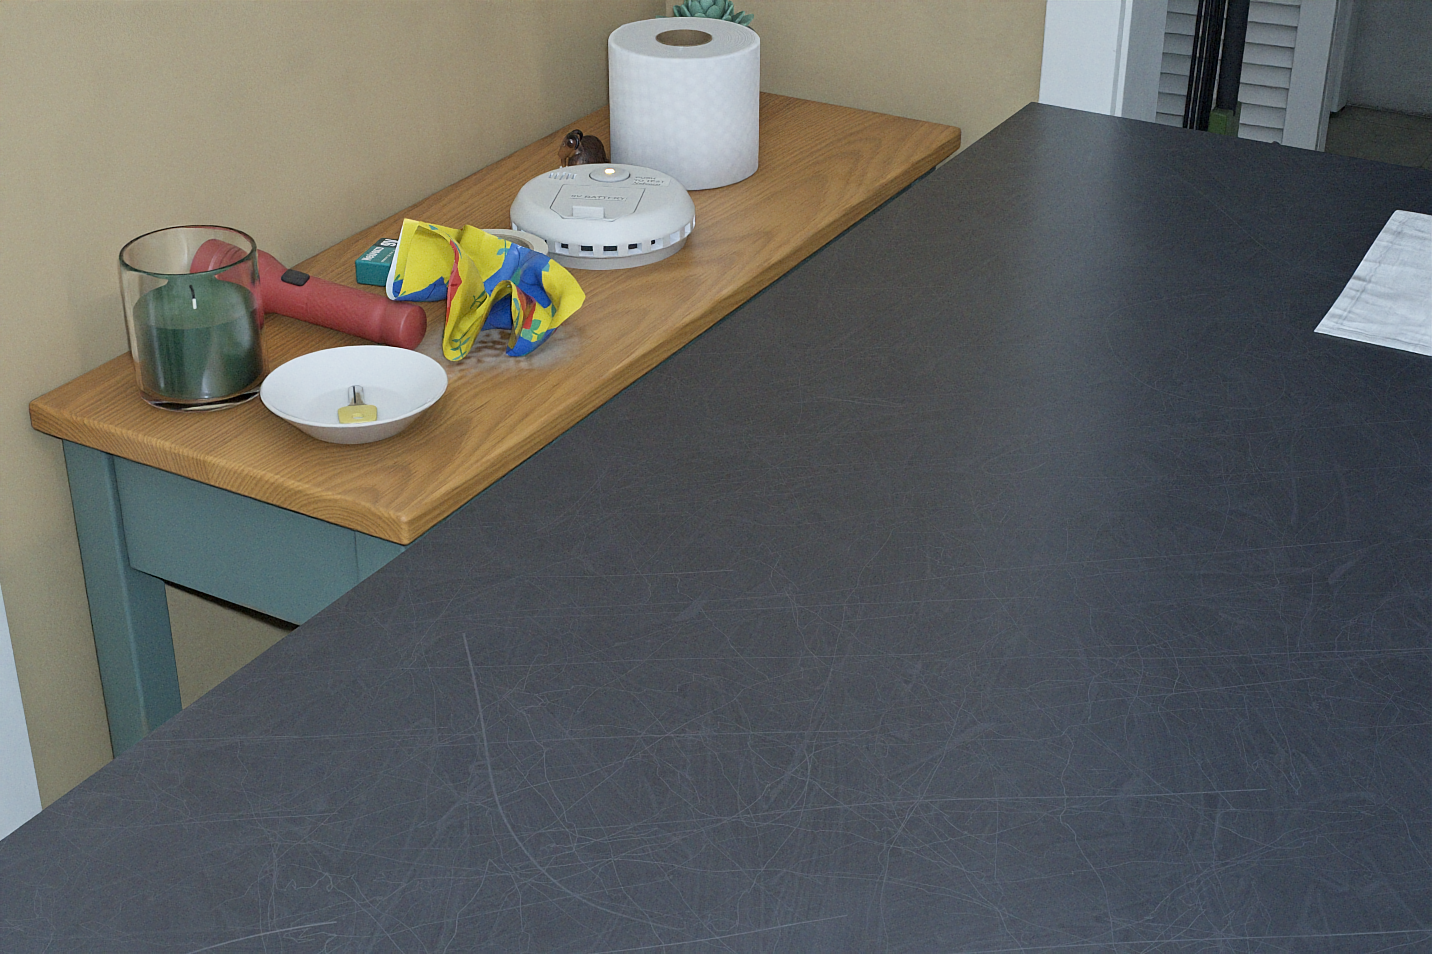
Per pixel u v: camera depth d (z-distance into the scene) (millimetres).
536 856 755
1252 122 2885
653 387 1096
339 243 1489
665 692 848
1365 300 1198
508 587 919
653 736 821
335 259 1462
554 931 719
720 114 1563
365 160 1507
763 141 1684
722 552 946
